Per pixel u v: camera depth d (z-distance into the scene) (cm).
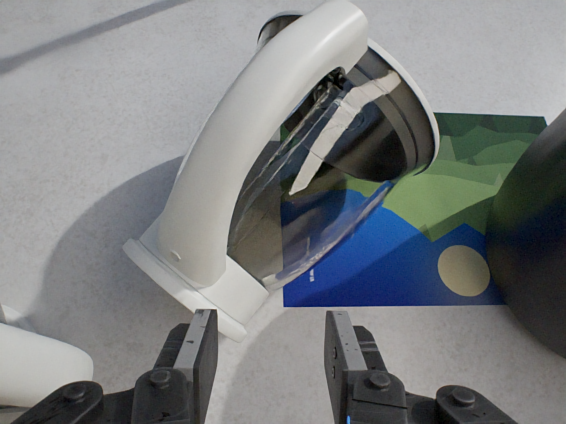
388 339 50.1
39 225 53.2
